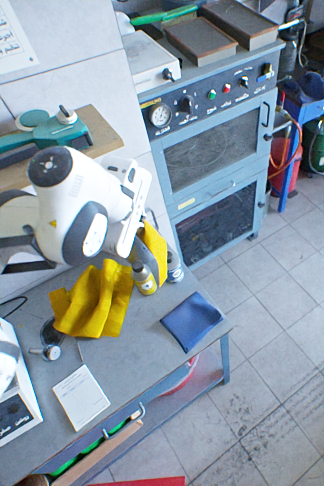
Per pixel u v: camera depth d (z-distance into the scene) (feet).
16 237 1.578
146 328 3.324
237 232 6.647
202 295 3.533
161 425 4.851
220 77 3.763
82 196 1.602
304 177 8.487
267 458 5.099
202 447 5.169
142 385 3.024
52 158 1.514
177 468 5.016
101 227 1.734
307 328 6.264
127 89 2.688
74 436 2.794
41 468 2.789
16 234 1.617
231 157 5.258
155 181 3.593
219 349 6.024
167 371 3.095
